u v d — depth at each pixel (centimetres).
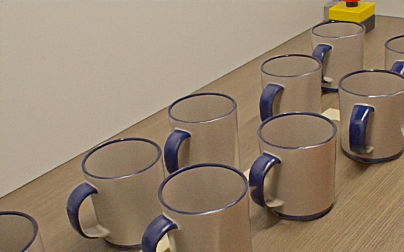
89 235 54.9
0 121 66.5
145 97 84.1
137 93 82.6
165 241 57.9
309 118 60.5
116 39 77.1
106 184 52.9
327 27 88.5
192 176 53.3
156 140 78.4
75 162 75.2
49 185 70.5
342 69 83.7
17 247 50.9
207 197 54.6
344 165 67.4
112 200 53.8
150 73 83.7
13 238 50.5
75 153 76.4
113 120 80.3
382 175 64.6
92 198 55.6
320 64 72.4
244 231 49.2
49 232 61.5
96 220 62.6
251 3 98.6
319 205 57.7
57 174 72.8
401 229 55.7
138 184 53.4
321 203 57.7
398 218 57.3
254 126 79.0
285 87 70.8
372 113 63.3
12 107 67.3
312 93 71.9
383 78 68.9
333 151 56.1
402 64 72.7
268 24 104.1
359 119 61.8
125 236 56.0
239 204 47.3
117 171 60.8
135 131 81.6
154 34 82.4
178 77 88.6
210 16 91.0
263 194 55.0
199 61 91.6
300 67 77.2
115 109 80.1
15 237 50.4
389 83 68.7
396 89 68.0
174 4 84.1
